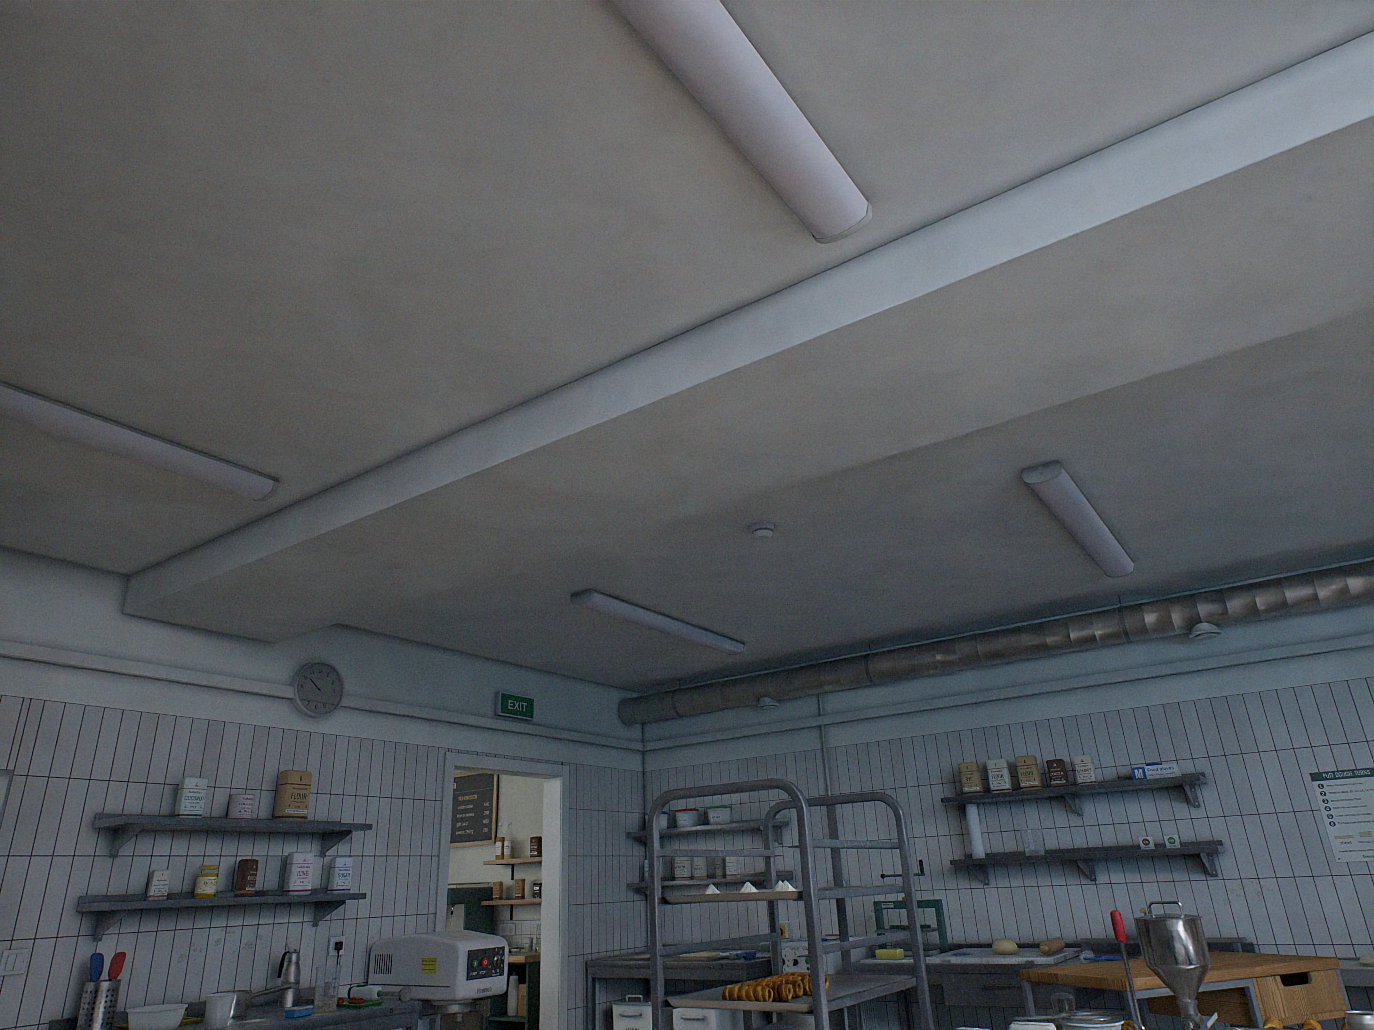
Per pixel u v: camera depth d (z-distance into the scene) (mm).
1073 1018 2457
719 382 2389
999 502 3717
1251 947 4398
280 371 2577
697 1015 5285
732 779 6373
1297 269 2036
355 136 1796
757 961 5267
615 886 6252
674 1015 5371
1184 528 4098
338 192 1936
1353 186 1792
